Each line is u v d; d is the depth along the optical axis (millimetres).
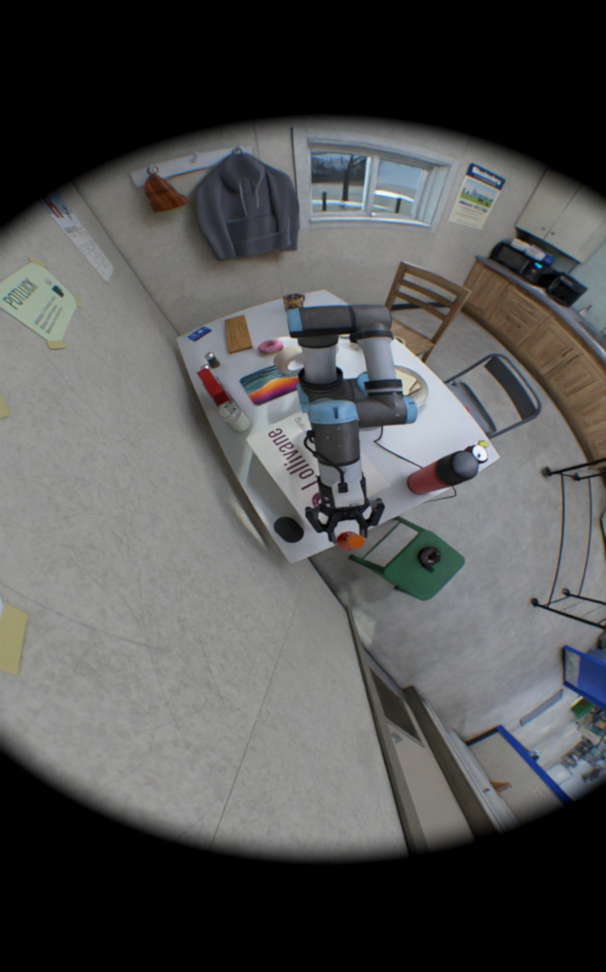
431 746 474
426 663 1246
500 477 1451
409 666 1246
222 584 335
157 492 313
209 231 381
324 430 326
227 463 868
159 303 781
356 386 529
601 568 1307
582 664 821
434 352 1610
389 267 1057
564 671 1069
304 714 200
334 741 167
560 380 1286
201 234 410
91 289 175
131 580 168
